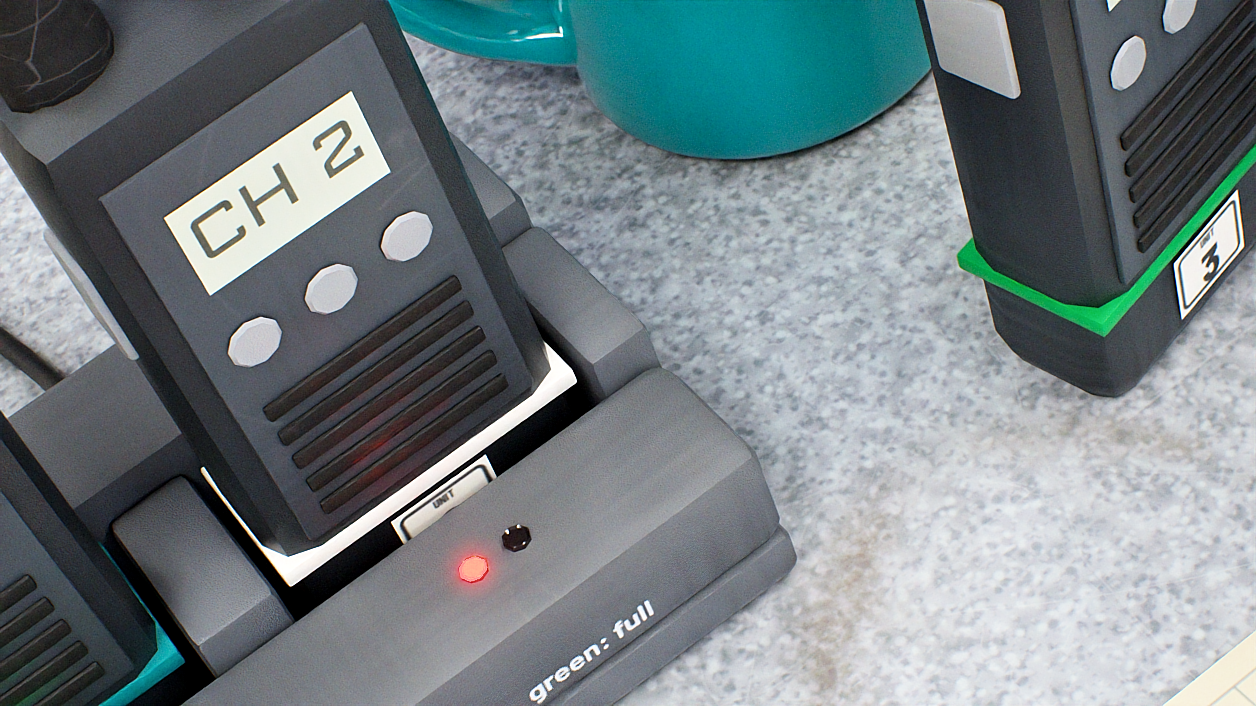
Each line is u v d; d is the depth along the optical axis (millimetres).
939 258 440
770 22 435
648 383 394
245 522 386
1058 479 404
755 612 403
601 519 380
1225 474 396
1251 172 404
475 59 504
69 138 319
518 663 375
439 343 372
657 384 394
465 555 382
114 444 399
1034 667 384
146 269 333
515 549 380
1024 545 398
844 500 413
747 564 396
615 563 376
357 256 354
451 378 377
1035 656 385
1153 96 368
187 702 380
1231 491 394
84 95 322
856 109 457
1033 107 357
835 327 436
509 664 374
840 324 436
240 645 382
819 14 437
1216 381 408
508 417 391
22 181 333
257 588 381
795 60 443
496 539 383
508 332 380
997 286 402
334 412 367
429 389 377
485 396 383
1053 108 356
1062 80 352
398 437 379
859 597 400
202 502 396
